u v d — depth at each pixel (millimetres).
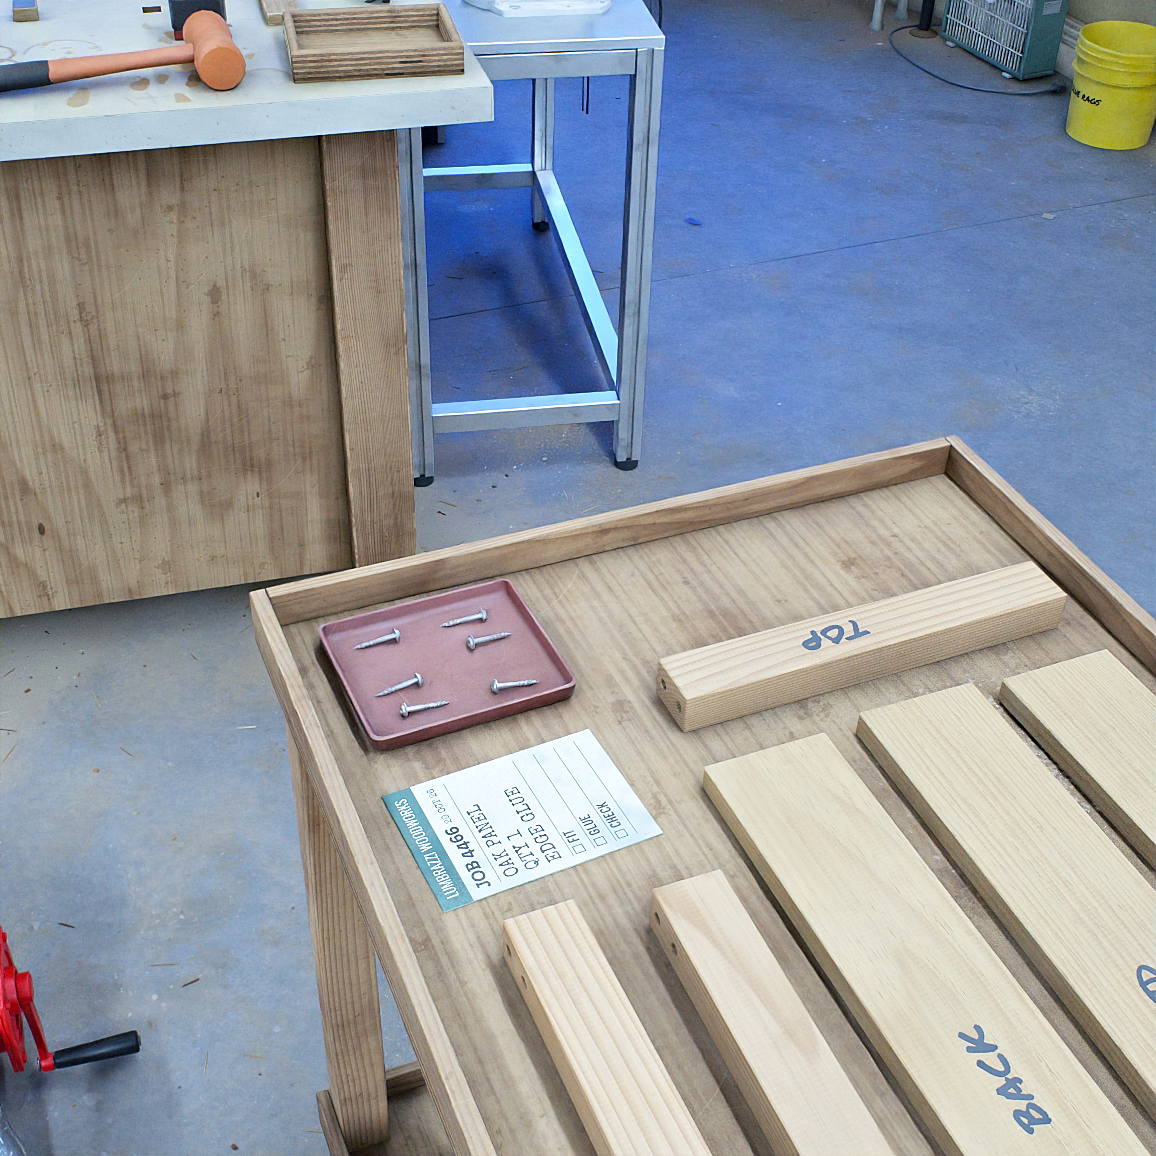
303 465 2171
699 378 2937
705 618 1175
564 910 914
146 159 1857
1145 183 3674
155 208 1895
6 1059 1754
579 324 3085
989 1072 850
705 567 1224
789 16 4518
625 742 1070
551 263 3284
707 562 1229
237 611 2373
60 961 1860
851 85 4112
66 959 1863
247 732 2170
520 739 1069
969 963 907
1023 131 3899
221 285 1978
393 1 1963
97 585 2201
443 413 2561
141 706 2205
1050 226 3482
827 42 4359
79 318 1955
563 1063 849
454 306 3130
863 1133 805
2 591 2166
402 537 2245
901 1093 861
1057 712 1076
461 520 2568
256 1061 1760
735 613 1181
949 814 999
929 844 1004
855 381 2942
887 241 3404
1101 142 3822
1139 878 961
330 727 1074
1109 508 2640
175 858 1989
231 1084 1736
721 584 1208
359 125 1738
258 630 1136
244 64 1709
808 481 1276
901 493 1309
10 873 1963
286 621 1154
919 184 3638
